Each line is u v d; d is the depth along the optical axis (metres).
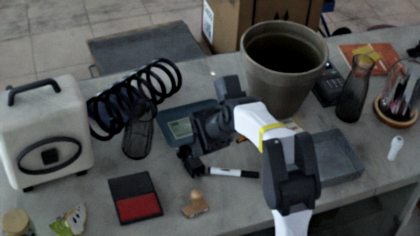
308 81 1.428
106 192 1.359
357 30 3.625
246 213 1.341
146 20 3.541
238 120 1.109
